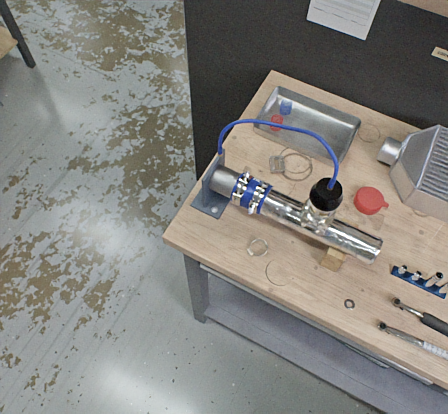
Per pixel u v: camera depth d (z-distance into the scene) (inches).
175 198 82.54
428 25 38.02
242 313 64.58
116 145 88.01
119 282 74.48
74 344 69.46
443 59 39.89
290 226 37.48
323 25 43.12
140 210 81.14
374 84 45.87
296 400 66.37
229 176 38.00
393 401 59.38
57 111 91.78
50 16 105.61
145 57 99.87
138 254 76.99
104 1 108.69
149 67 98.42
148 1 109.10
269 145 45.33
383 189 43.13
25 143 87.69
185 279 75.02
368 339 36.17
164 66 98.68
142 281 74.66
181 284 74.58
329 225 36.05
